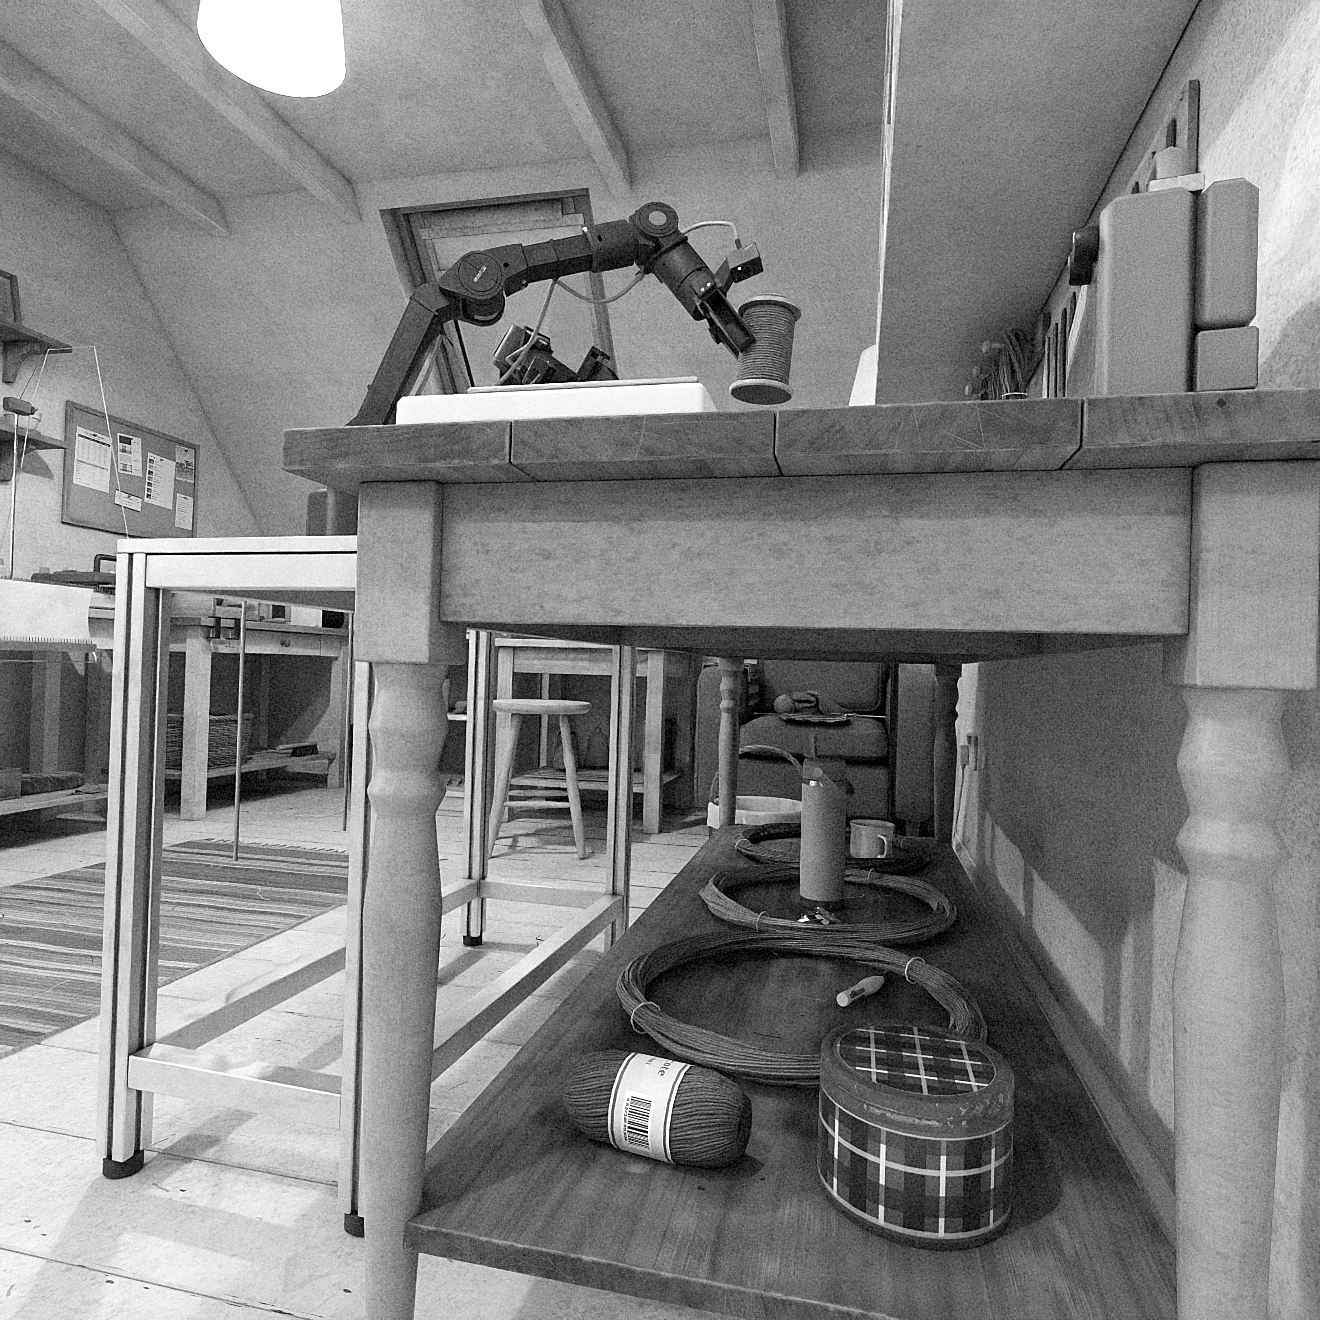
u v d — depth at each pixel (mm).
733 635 1069
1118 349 492
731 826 2092
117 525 3246
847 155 2607
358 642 579
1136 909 892
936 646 1014
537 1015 1412
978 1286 538
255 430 3677
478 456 523
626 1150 671
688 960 1104
